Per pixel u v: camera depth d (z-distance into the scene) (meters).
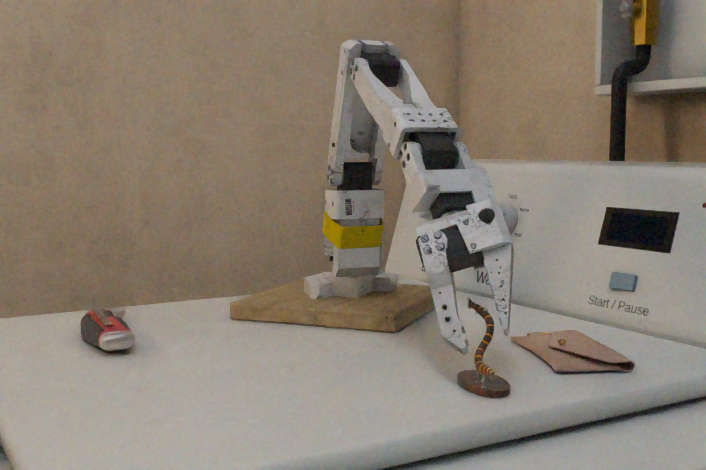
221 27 1.207
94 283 1.149
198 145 1.206
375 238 0.847
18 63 1.077
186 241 1.209
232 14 1.214
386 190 1.371
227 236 1.240
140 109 1.160
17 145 1.085
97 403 0.568
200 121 1.204
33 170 1.097
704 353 0.704
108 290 1.160
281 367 0.661
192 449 0.481
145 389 0.601
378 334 0.778
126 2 1.138
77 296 1.139
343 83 0.798
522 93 1.293
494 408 0.556
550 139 1.246
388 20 1.345
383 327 0.787
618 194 0.864
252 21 1.230
